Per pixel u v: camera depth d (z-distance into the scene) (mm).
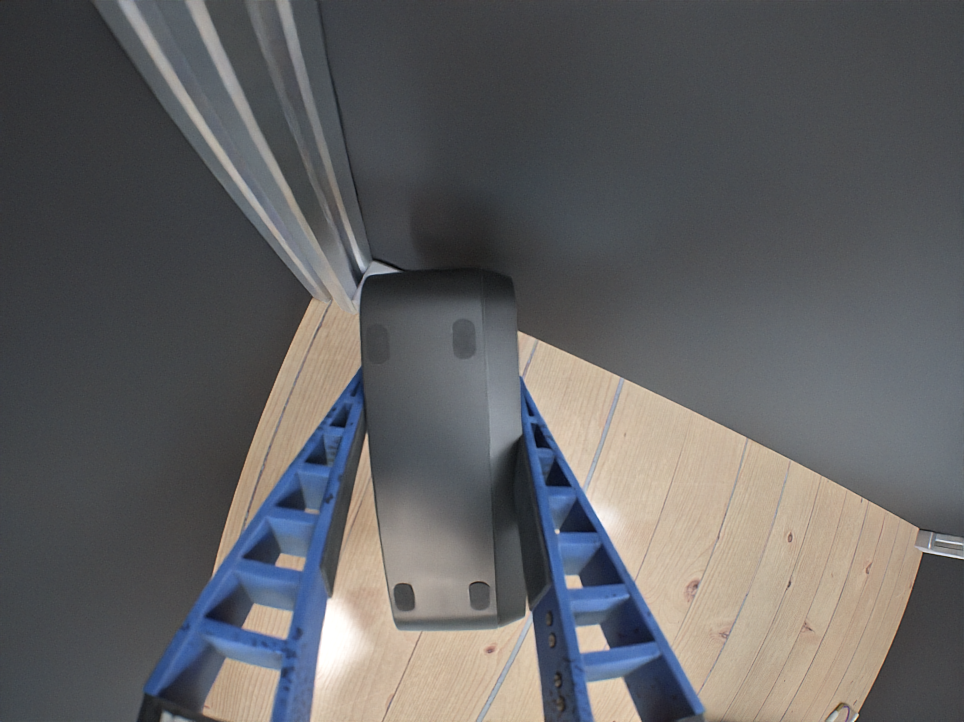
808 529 269
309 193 102
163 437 114
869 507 291
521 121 79
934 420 99
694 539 247
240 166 88
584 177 90
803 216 66
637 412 249
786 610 257
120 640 95
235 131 65
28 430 51
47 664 51
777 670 250
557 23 51
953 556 252
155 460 112
